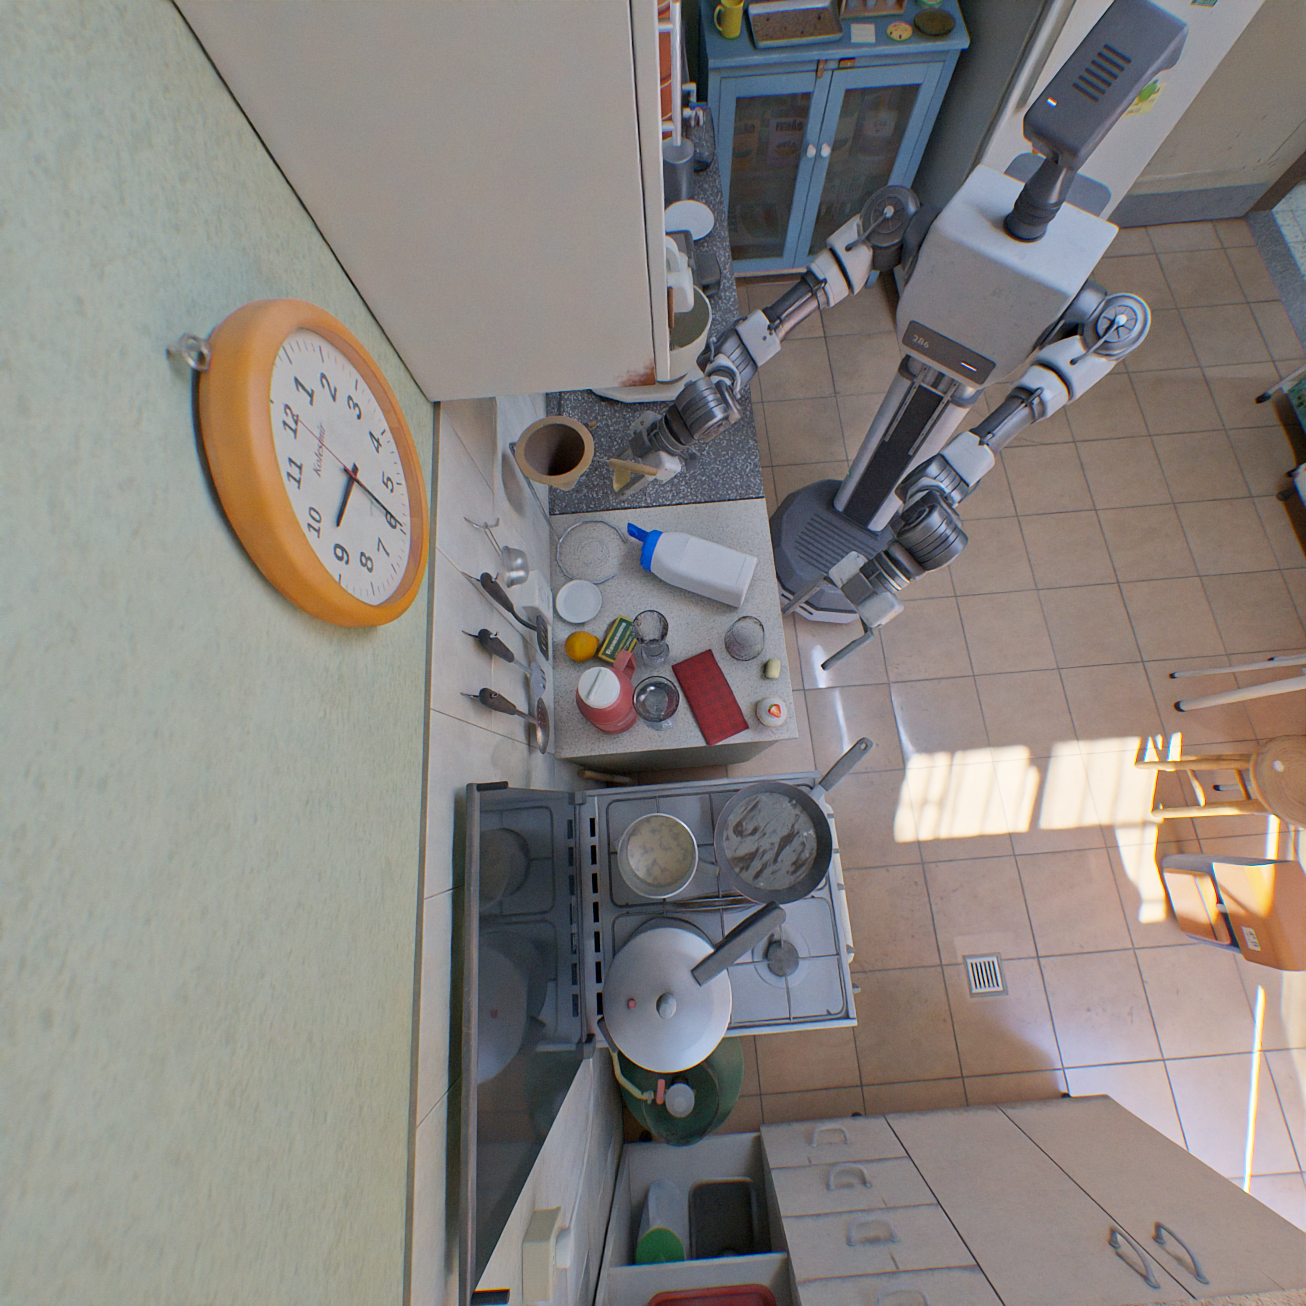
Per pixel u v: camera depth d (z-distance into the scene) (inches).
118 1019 10.37
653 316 23.46
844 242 38.27
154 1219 10.72
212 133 14.61
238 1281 12.45
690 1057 35.34
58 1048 9.37
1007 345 38.09
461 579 28.73
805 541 77.56
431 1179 20.67
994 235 34.52
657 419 37.39
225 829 13.13
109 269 11.48
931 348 41.86
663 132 60.28
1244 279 100.59
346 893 17.52
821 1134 61.53
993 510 89.44
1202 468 90.79
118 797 10.71
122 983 10.49
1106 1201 48.62
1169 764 73.45
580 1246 41.82
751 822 44.92
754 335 41.56
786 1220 49.53
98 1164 9.83
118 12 12.16
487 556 33.32
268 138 16.33
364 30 14.29
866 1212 49.68
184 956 11.81
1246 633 83.50
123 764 10.85
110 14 11.97
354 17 14.05
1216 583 85.63
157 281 12.59
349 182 17.61
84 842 10.04
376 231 19.12
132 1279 10.23
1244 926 64.10
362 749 19.04
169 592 12.19
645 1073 56.83
